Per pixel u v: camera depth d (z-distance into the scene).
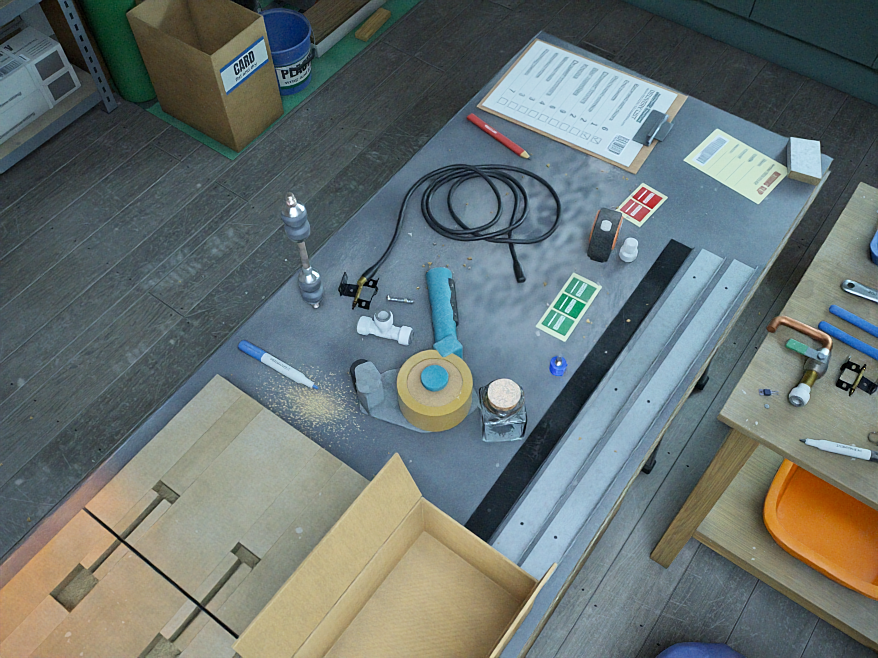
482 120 1.481
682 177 1.404
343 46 2.807
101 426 2.041
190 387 1.189
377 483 0.910
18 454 2.001
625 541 1.879
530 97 1.506
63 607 0.985
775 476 1.578
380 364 1.208
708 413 2.050
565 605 1.799
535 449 1.131
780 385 1.271
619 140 1.446
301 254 1.151
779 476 1.574
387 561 0.996
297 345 1.226
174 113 2.603
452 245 1.327
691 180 1.400
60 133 2.595
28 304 2.241
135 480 1.072
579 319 1.246
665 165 1.419
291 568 1.008
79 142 2.573
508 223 1.351
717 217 1.355
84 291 2.266
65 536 1.032
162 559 1.015
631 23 2.869
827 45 2.544
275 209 2.419
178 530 1.035
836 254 1.408
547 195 1.384
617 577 1.832
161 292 2.260
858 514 1.642
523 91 1.515
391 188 1.394
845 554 1.599
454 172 1.403
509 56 2.780
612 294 1.273
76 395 2.088
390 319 1.187
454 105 2.653
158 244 2.351
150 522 1.041
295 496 1.058
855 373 1.282
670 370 1.197
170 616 0.978
